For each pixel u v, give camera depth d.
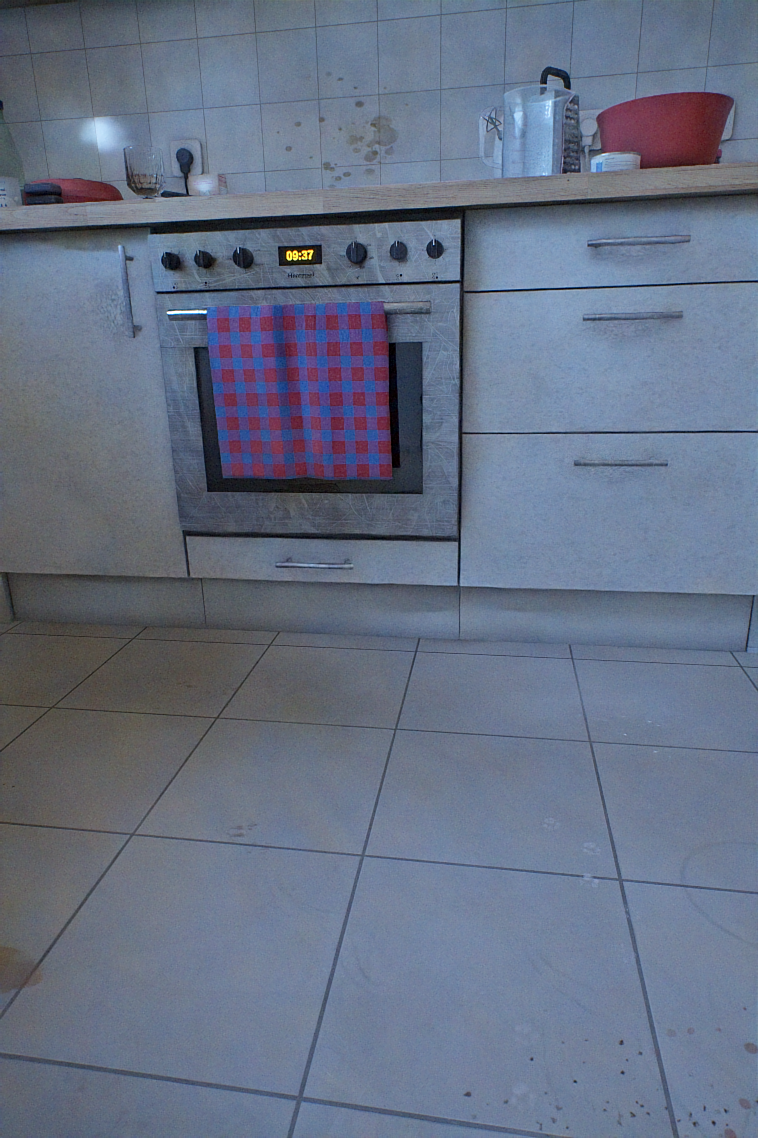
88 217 1.408
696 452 1.393
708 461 1.394
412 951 0.835
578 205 1.299
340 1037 0.737
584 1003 0.767
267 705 1.393
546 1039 0.729
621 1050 0.717
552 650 1.595
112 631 1.763
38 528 1.678
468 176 1.826
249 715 1.358
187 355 1.473
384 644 1.648
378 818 1.063
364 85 1.803
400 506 1.496
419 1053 0.719
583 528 1.472
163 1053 0.726
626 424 1.398
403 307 1.319
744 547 1.432
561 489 1.456
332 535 1.587
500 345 1.392
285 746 1.254
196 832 1.044
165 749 1.255
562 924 0.867
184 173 1.906
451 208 1.321
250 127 1.874
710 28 1.657
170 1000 0.783
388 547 1.553
